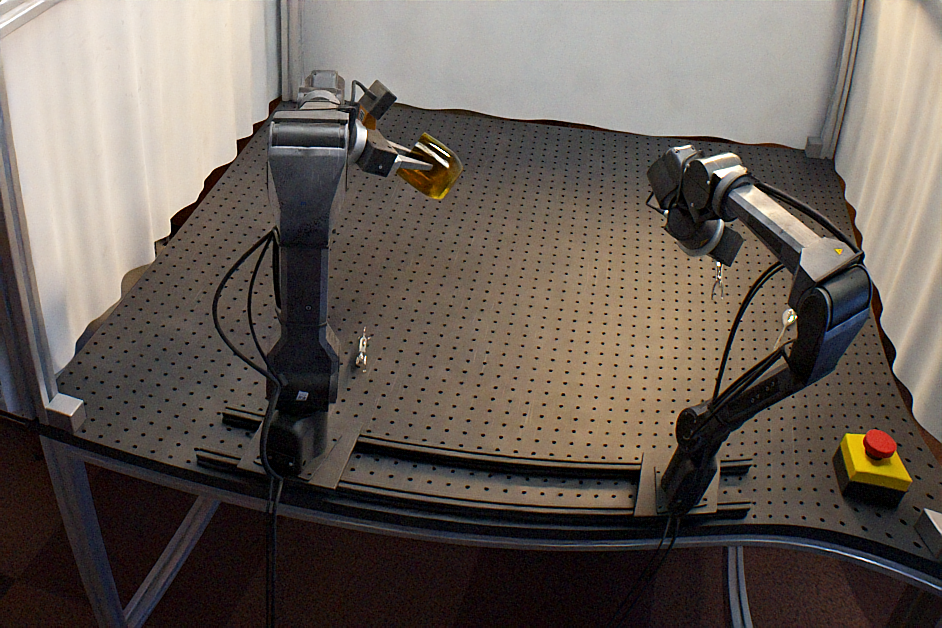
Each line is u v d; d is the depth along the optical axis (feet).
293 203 3.092
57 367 4.140
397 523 3.246
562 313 4.355
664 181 3.204
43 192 3.937
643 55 5.923
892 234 3.796
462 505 3.146
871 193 4.369
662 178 3.217
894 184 3.885
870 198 4.373
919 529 2.460
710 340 3.920
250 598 5.727
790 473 2.825
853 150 4.963
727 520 2.701
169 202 5.399
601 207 5.260
